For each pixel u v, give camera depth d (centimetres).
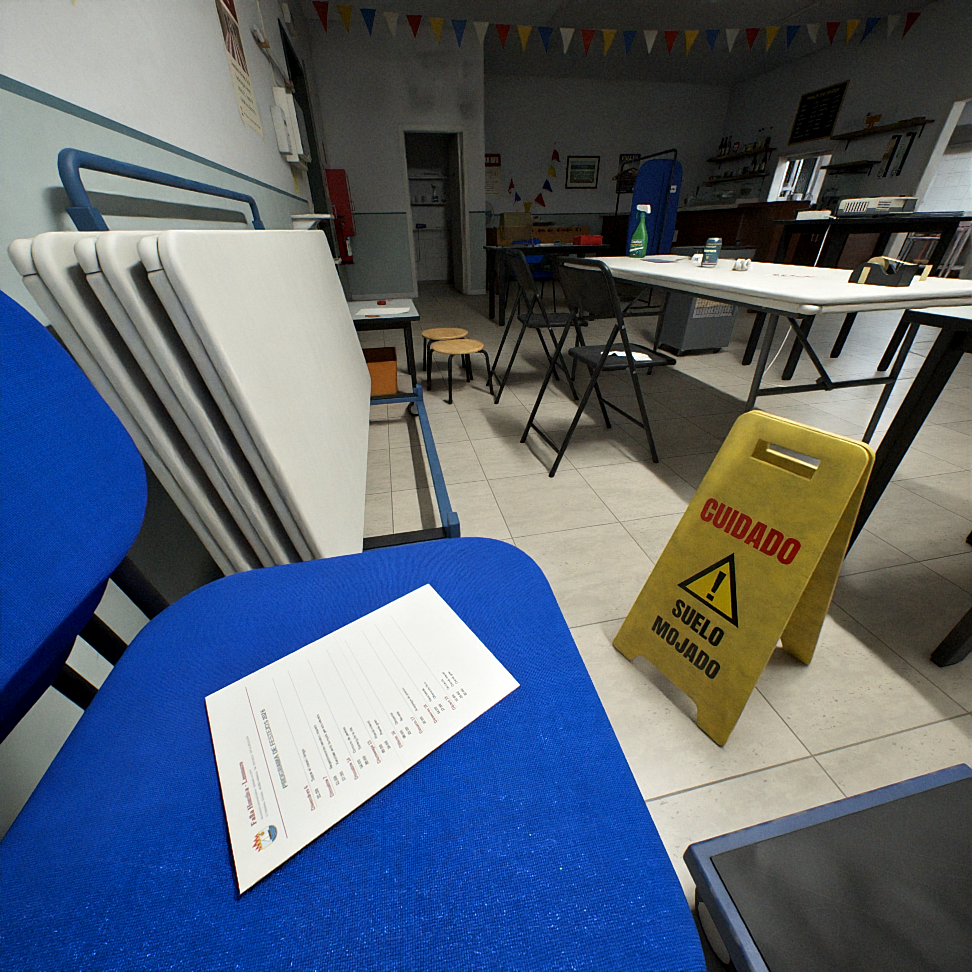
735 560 80.5
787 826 60.3
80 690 47.8
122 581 40.9
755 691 95.1
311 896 23.9
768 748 84.7
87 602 39.3
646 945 22.0
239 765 29.5
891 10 489.0
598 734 31.1
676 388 271.3
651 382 282.5
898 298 114.7
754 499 77.1
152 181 91.5
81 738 31.8
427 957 21.6
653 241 463.3
